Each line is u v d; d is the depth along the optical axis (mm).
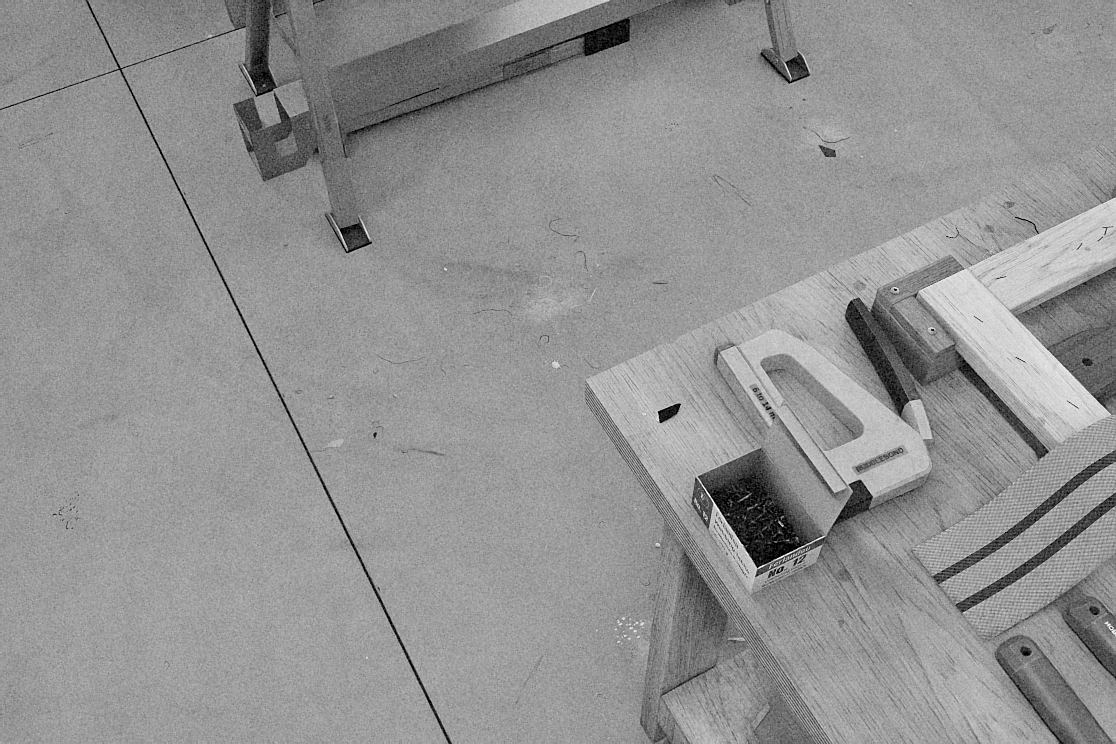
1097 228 1062
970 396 1032
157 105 2533
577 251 2271
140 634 1834
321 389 2096
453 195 2363
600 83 2546
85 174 2417
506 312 2188
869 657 896
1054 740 857
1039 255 1045
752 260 2249
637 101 2511
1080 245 1050
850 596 925
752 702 1537
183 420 2063
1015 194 1169
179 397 2092
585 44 2570
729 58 2585
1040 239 1056
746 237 2283
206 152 2447
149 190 2387
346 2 2723
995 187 2347
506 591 1864
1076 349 1027
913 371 1039
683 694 1545
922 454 967
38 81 2585
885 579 933
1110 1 2672
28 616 1855
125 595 1873
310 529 1934
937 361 1010
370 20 2684
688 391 1040
